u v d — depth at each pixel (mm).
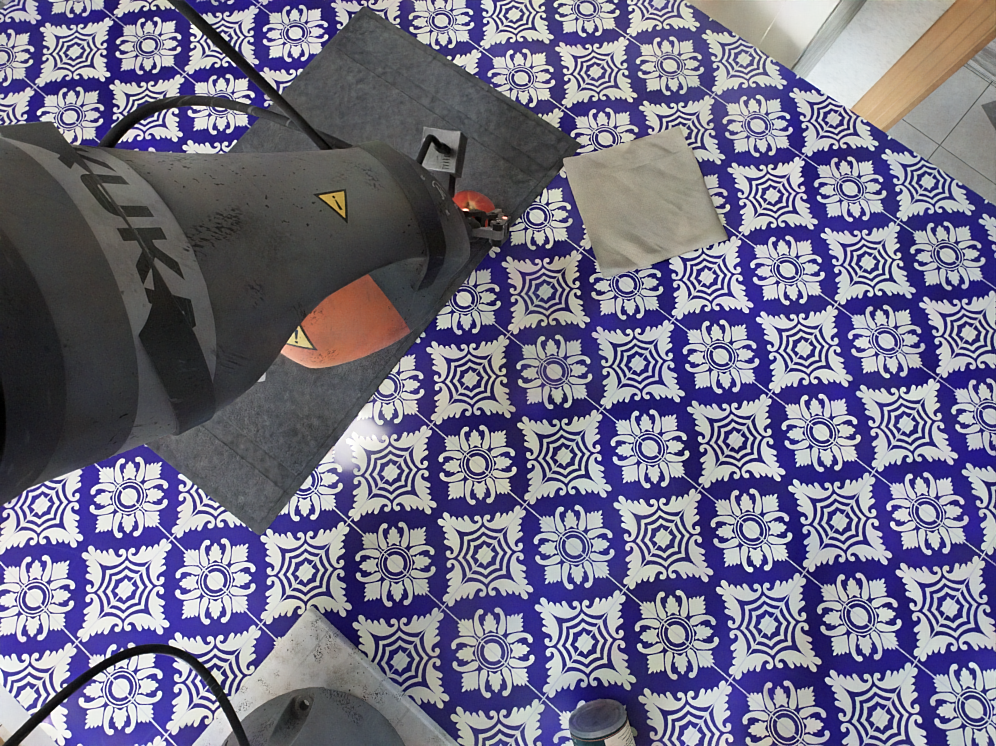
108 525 608
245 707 556
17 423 143
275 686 559
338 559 599
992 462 615
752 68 717
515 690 572
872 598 587
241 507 607
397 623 586
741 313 651
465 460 619
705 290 657
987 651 576
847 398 630
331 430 623
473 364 641
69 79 722
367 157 299
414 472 617
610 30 730
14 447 145
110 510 611
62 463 177
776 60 789
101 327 167
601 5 738
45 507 613
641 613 586
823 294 655
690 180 680
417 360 643
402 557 599
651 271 663
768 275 660
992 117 1726
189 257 197
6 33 737
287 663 563
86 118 710
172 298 187
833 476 613
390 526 606
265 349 239
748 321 649
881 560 595
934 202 678
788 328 647
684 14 735
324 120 702
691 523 604
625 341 646
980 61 1760
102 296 167
